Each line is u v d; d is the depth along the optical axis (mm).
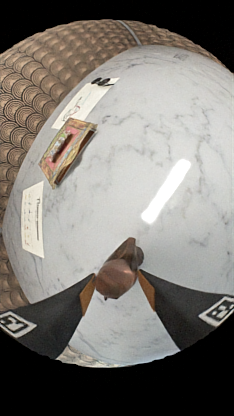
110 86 289
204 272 108
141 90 226
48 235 282
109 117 255
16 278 390
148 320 121
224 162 121
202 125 145
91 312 178
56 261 253
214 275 96
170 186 165
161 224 162
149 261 157
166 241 152
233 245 92
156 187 176
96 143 257
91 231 219
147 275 88
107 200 215
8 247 464
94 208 225
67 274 229
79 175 262
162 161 178
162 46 221
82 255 219
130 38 245
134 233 179
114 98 264
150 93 211
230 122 109
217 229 115
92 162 251
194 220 138
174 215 155
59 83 364
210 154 136
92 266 203
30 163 432
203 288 98
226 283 74
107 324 152
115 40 250
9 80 185
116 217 200
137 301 146
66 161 251
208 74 114
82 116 312
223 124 120
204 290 96
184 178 156
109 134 243
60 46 179
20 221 393
